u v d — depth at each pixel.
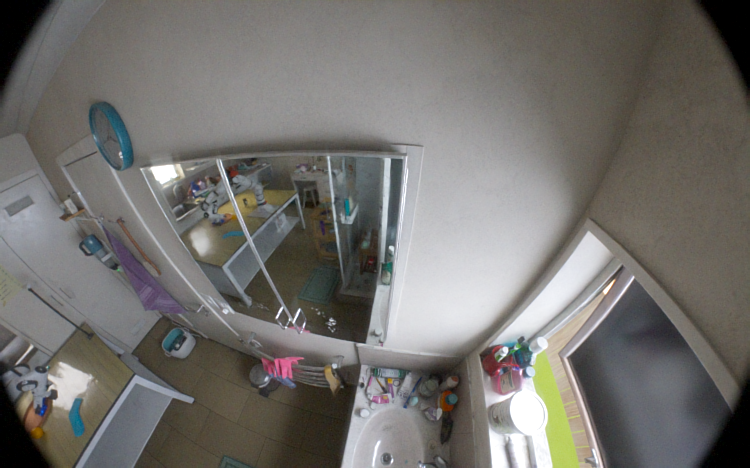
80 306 0.864
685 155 0.104
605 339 0.333
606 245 0.229
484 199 0.322
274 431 1.101
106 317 1.095
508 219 0.336
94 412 0.440
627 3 0.087
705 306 0.077
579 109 0.198
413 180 0.322
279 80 0.249
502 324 0.543
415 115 0.261
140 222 0.548
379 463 0.647
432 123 0.264
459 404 0.672
